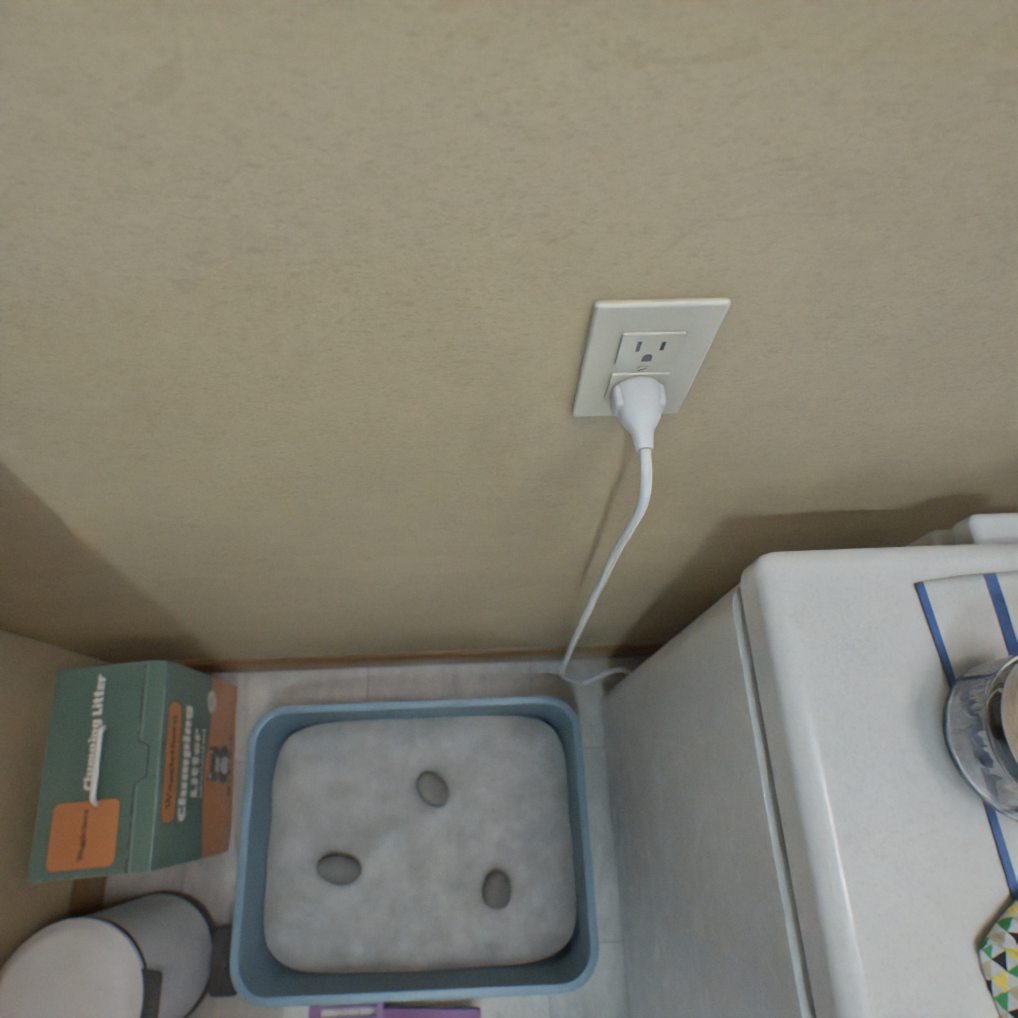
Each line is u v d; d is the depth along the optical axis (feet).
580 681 4.114
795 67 0.776
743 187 0.934
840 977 1.319
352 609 3.026
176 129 0.816
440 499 1.913
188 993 3.352
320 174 0.886
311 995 3.212
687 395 1.444
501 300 1.136
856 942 1.325
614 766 3.675
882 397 1.482
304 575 2.526
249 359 1.260
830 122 0.844
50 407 1.381
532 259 1.049
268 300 1.111
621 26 0.726
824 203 0.966
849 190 0.946
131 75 0.752
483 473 1.765
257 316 1.147
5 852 3.088
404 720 3.941
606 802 3.979
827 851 1.389
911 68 0.782
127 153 0.844
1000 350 1.329
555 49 0.746
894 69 0.783
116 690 3.251
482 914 3.561
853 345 1.295
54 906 3.416
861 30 0.739
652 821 2.822
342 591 2.748
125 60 0.736
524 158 0.877
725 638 1.868
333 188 0.908
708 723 2.042
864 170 0.915
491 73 0.769
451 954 3.491
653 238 1.018
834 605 1.573
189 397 1.371
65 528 1.997
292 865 3.658
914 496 2.033
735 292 1.140
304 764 3.824
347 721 3.923
